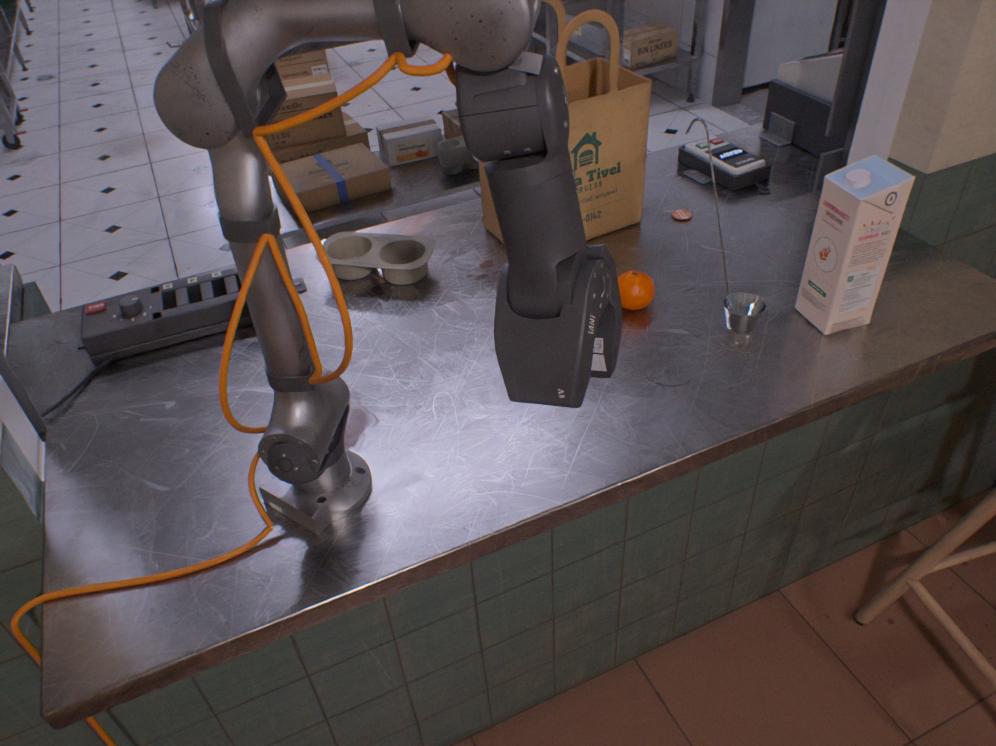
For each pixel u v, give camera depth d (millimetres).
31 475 890
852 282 980
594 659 1633
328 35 528
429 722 1495
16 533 860
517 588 1350
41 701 700
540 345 610
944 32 1063
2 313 1271
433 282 1257
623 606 1550
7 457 833
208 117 557
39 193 3815
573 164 1217
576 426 927
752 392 953
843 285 978
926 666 1649
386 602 1216
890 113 1184
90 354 1127
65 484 908
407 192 2998
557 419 939
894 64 1151
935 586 1796
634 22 4514
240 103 546
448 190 2996
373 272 1293
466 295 1221
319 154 3113
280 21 523
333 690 1296
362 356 1061
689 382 975
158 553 820
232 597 771
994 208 1285
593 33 4432
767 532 1626
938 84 1095
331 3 512
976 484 1960
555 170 556
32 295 1385
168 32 5947
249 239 640
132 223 3496
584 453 892
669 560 1519
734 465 1414
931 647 1681
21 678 988
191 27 5115
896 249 1180
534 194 559
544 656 1534
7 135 4228
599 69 1314
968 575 1813
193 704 1164
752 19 3927
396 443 925
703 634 1742
